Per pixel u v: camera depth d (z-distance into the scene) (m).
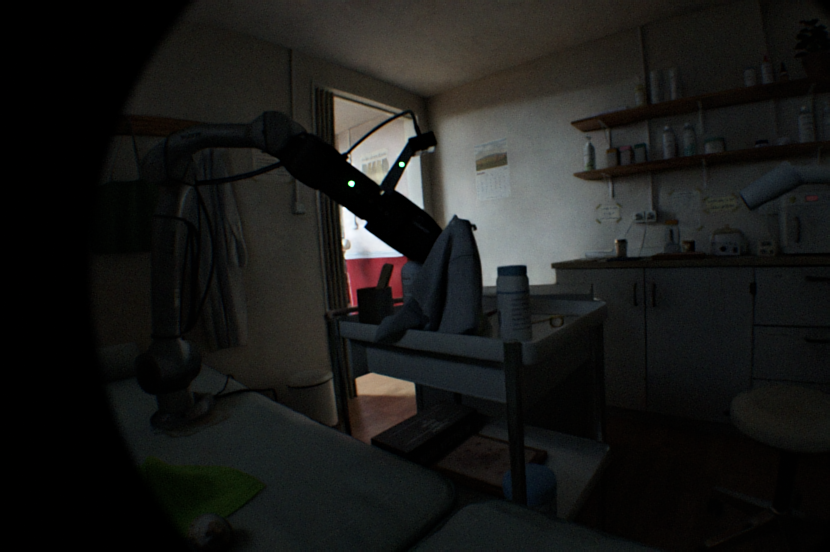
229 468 0.440
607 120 2.039
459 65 2.409
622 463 1.504
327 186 0.550
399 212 0.578
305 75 2.059
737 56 1.746
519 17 1.890
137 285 1.389
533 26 1.985
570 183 2.335
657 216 2.063
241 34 1.721
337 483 0.427
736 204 1.841
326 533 0.338
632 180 2.124
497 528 0.343
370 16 1.769
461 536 0.337
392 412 2.141
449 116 2.816
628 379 1.799
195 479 0.371
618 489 1.336
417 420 0.866
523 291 0.545
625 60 2.065
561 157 2.350
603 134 2.188
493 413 1.504
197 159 1.598
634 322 1.757
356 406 2.242
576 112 2.265
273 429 0.566
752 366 1.507
